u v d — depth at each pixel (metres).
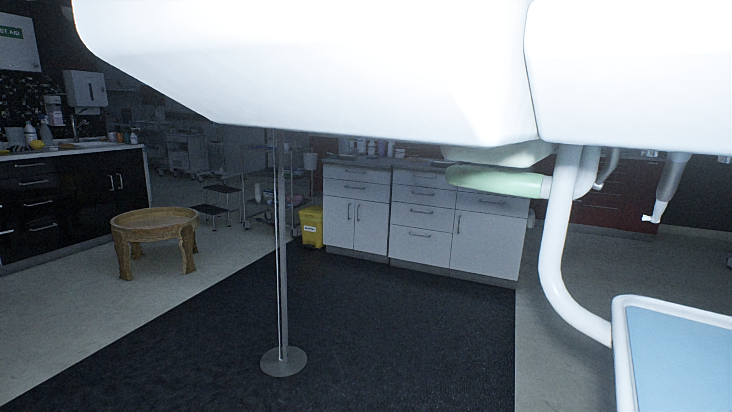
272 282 2.773
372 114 0.140
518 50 0.136
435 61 0.095
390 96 0.121
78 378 1.761
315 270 3.000
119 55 0.158
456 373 1.893
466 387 1.800
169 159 6.144
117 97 7.029
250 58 0.124
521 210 2.594
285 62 0.119
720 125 0.144
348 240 3.189
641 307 0.395
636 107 0.149
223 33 0.115
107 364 1.860
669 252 3.707
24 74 3.017
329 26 0.094
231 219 4.204
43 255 2.929
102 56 0.166
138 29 0.136
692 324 0.366
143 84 6.716
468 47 0.095
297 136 6.496
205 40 0.122
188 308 2.385
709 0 0.106
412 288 2.764
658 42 0.116
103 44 0.156
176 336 2.100
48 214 2.867
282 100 0.153
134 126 6.691
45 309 2.313
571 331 2.297
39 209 2.807
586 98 0.153
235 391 1.720
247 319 2.290
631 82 0.135
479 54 0.102
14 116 2.993
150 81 0.181
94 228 3.206
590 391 1.805
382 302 2.550
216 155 6.491
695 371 0.298
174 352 1.967
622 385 0.268
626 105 0.149
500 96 0.127
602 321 0.396
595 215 4.076
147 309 2.356
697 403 0.265
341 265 3.112
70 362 1.864
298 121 0.174
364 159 3.132
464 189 2.704
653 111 0.148
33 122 3.117
